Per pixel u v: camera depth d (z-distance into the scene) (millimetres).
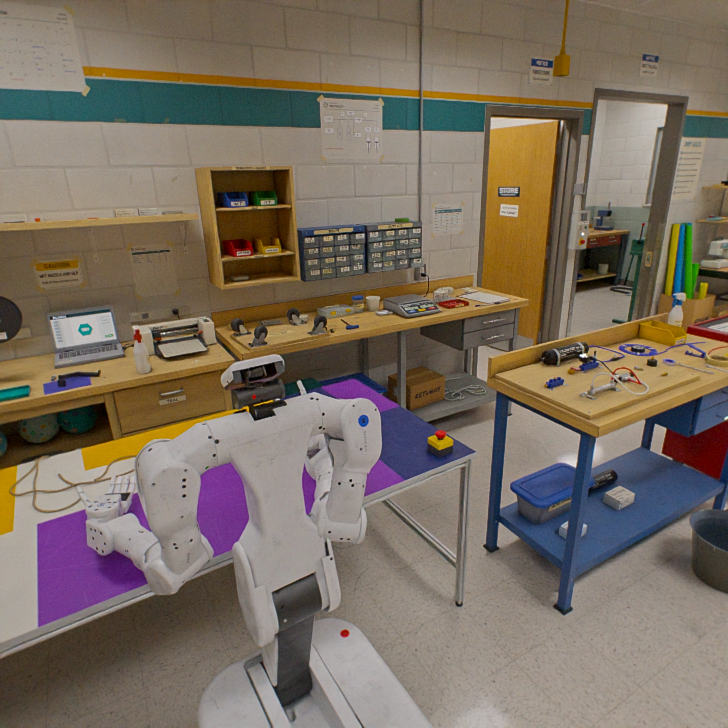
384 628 2015
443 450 1821
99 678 1842
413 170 3371
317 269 3112
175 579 1111
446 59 3255
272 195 2762
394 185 3332
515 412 3817
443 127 3391
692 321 5008
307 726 1404
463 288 3826
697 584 2188
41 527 1505
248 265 2987
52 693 1792
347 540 1236
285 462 1126
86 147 2429
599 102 7516
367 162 3187
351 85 2992
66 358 2449
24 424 2421
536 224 4472
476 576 2264
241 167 2556
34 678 1849
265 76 2739
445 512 2702
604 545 2148
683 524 2561
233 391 1087
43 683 1829
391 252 3290
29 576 1317
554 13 3577
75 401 2175
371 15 2931
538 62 3624
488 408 3894
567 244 4335
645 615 2042
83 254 2555
